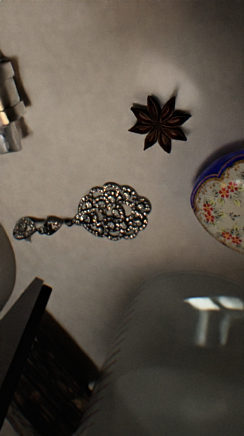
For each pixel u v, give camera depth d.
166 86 0.226
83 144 0.248
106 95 0.236
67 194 0.259
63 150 0.252
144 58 0.225
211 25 0.212
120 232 0.253
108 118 0.239
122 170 0.245
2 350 0.065
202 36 0.215
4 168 0.267
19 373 0.063
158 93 0.228
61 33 0.235
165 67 0.224
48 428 0.251
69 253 0.269
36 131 0.254
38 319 0.074
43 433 0.249
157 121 0.223
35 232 0.272
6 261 0.272
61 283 0.277
